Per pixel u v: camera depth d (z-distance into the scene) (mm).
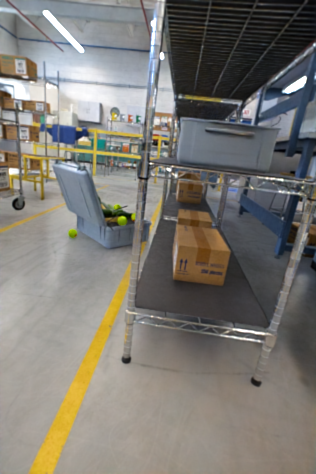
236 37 807
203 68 1117
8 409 664
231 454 623
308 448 660
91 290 1252
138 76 8813
